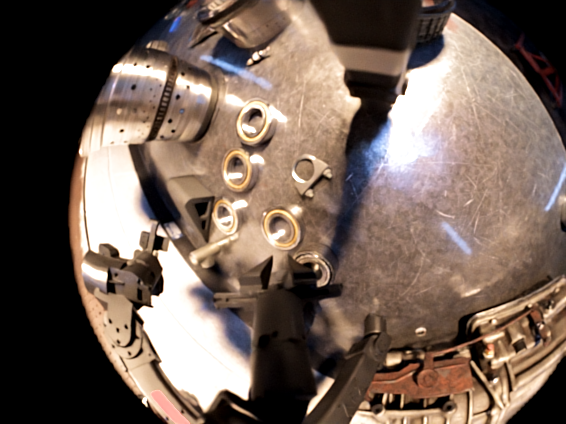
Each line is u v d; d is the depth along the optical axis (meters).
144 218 0.372
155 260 0.160
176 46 0.258
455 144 0.229
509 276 0.259
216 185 0.375
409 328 0.365
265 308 0.134
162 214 0.442
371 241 0.319
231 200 0.357
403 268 0.319
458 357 0.219
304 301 0.180
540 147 0.164
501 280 0.268
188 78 0.196
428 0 0.096
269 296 0.147
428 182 0.261
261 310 0.134
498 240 0.250
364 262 0.336
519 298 0.239
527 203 0.210
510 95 0.158
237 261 0.436
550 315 0.117
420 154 0.251
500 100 0.172
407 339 0.379
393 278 0.331
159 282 0.177
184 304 0.327
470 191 0.244
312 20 0.201
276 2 0.134
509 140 0.192
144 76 0.090
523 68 0.426
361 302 0.371
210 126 0.329
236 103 0.296
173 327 0.255
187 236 0.480
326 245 0.345
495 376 0.122
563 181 0.149
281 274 0.348
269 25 0.189
